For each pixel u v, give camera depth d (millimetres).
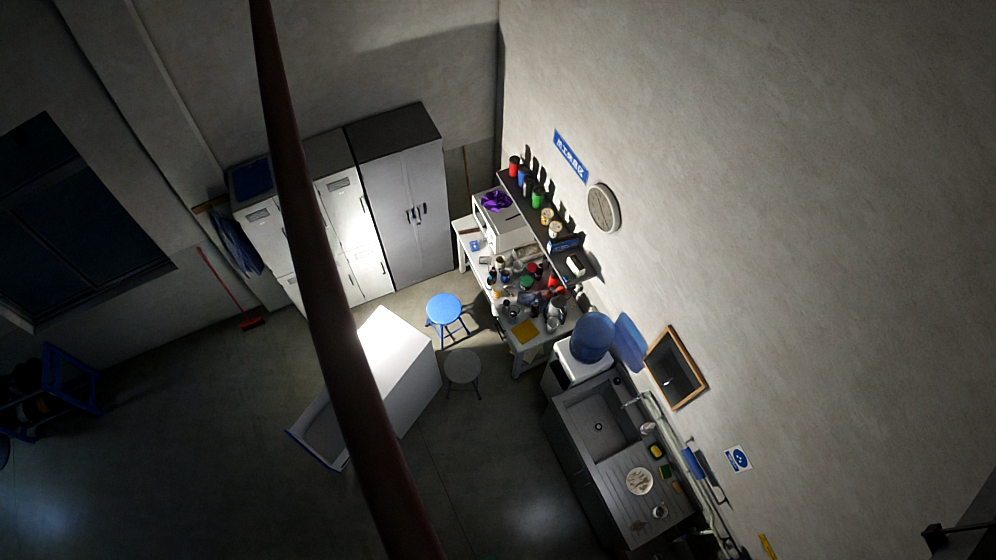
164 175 2655
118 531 3226
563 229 3299
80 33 1671
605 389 3373
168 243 3261
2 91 1675
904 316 1077
